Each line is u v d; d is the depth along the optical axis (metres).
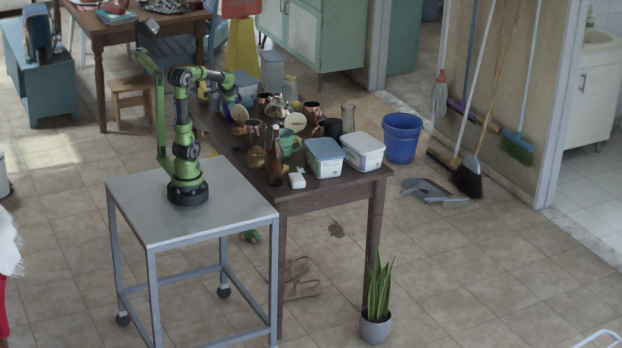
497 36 4.901
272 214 3.258
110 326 3.795
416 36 6.636
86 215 4.637
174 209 3.255
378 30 6.165
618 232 4.720
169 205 3.280
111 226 3.520
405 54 6.667
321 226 4.656
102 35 5.213
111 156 5.273
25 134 5.507
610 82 5.311
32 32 5.337
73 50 6.955
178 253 4.357
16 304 3.885
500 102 5.012
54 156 5.241
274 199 3.360
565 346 3.808
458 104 5.332
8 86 6.232
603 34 5.338
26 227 4.491
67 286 4.043
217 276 4.197
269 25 6.789
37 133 5.525
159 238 3.069
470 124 5.333
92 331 3.754
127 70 6.575
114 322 3.823
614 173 5.380
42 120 5.708
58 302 3.925
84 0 5.591
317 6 5.986
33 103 5.495
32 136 5.483
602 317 4.011
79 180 4.983
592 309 4.068
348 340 3.806
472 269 4.350
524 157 4.806
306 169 3.586
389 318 3.770
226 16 4.495
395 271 4.308
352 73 6.415
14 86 6.234
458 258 4.436
